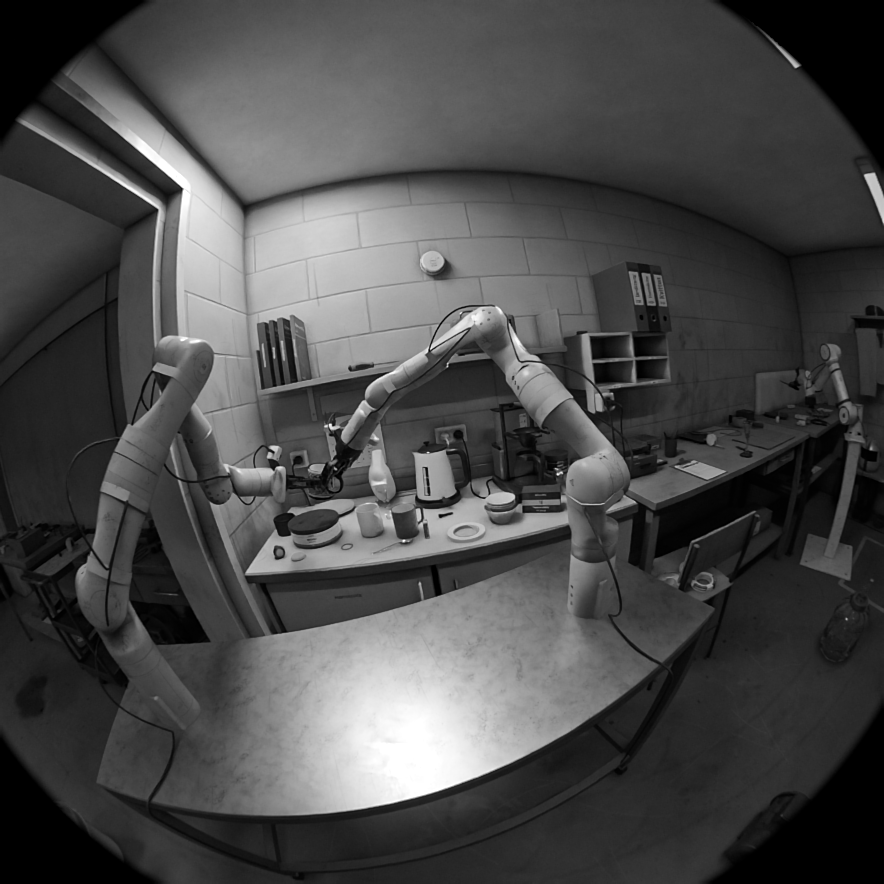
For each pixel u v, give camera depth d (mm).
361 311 1360
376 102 707
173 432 426
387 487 1293
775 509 1812
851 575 683
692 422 1657
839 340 1219
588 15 233
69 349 1131
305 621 977
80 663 794
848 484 851
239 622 829
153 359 421
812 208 640
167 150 492
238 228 1137
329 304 1337
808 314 1546
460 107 778
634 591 596
